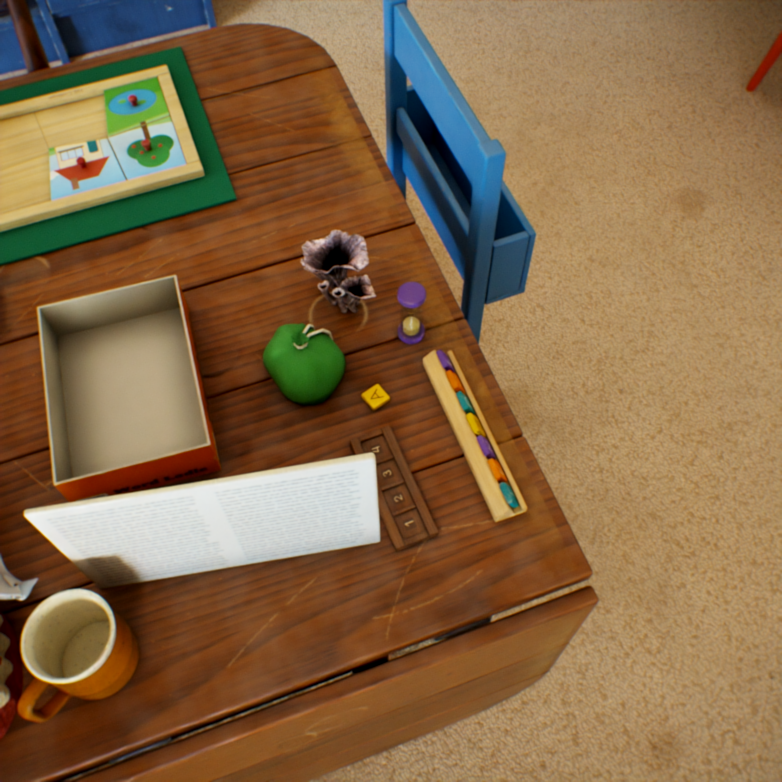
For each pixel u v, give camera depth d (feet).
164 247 3.523
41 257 3.511
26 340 3.298
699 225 6.660
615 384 5.946
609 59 7.666
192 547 2.604
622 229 6.656
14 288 3.432
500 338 6.163
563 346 6.116
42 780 2.507
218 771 2.956
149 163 3.691
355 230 3.546
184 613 2.742
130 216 3.589
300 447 3.037
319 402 3.095
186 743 2.615
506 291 4.260
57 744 2.550
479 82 7.549
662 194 6.832
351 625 2.711
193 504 2.335
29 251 3.504
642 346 6.101
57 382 3.111
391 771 4.718
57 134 3.832
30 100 3.905
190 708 2.594
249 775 3.257
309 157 3.769
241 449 3.038
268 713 2.654
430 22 7.983
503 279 4.157
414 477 2.968
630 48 7.735
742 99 7.366
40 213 3.552
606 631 5.082
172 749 2.607
